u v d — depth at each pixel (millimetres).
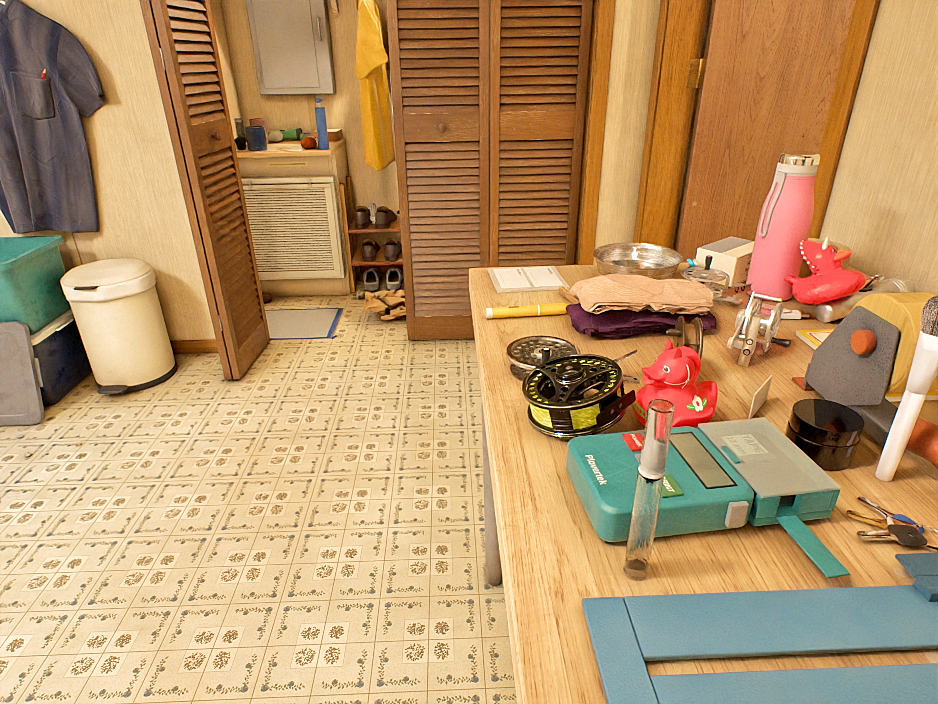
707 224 2229
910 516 500
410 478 1751
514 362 708
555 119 2195
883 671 367
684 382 586
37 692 1172
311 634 1281
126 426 2024
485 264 2435
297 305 2997
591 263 2399
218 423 2032
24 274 1989
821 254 848
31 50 1943
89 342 2147
